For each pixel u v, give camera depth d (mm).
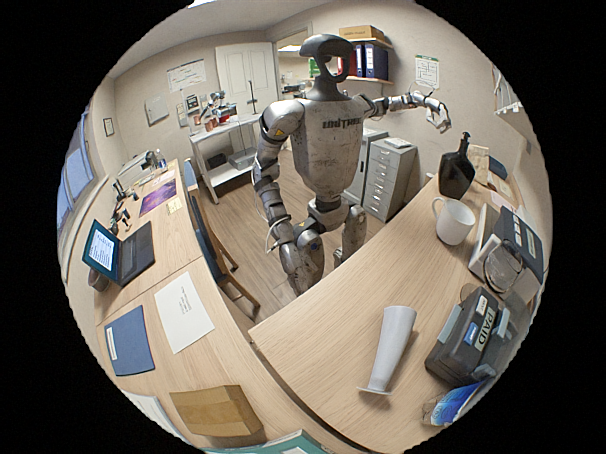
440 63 649
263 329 251
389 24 662
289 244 498
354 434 108
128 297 399
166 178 1084
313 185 531
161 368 253
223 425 140
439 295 254
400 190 1504
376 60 902
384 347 183
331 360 209
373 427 112
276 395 254
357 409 144
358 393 164
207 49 1390
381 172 1388
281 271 1343
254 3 649
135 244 574
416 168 1430
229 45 1430
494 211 333
